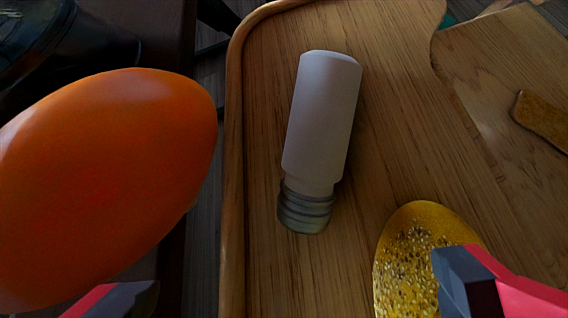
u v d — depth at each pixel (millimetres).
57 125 84
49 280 72
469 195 142
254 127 184
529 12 378
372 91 187
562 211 241
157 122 98
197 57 1026
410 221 124
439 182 148
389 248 119
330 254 136
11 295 69
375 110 179
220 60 1016
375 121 174
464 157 154
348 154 164
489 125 294
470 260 55
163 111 103
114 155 84
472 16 966
